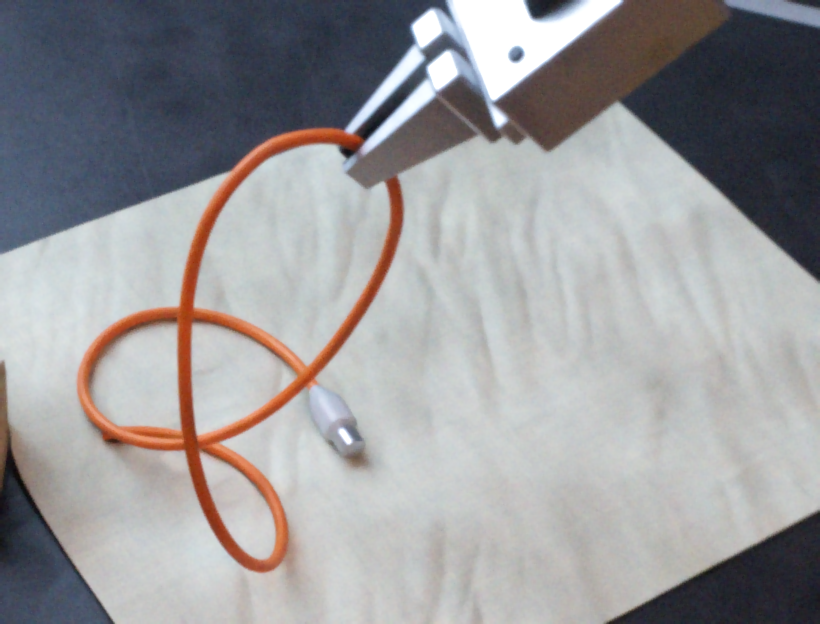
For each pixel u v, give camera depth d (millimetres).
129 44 957
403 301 851
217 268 854
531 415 812
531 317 852
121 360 809
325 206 888
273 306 841
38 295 831
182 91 937
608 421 814
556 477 790
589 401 821
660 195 915
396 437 796
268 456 781
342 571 745
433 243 878
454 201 899
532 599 746
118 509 755
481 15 606
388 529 761
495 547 761
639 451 804
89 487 761
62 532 744
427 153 636
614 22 568
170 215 874
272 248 865
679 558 767
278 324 834
